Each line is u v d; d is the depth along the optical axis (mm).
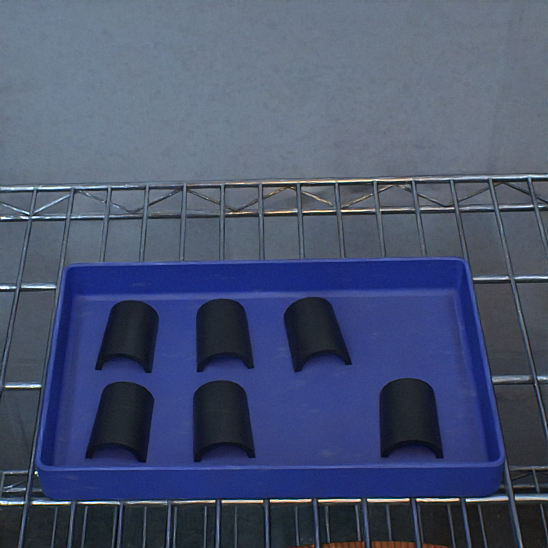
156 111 875
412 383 659
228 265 718
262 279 725
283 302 728
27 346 1062
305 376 686
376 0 804
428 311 716
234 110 872
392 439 636
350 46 831
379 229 774
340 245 765
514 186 809
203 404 660
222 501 638
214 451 653
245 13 815
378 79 850
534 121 872
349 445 651
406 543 981
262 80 853
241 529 1176
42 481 628
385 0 804
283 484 620
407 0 804
